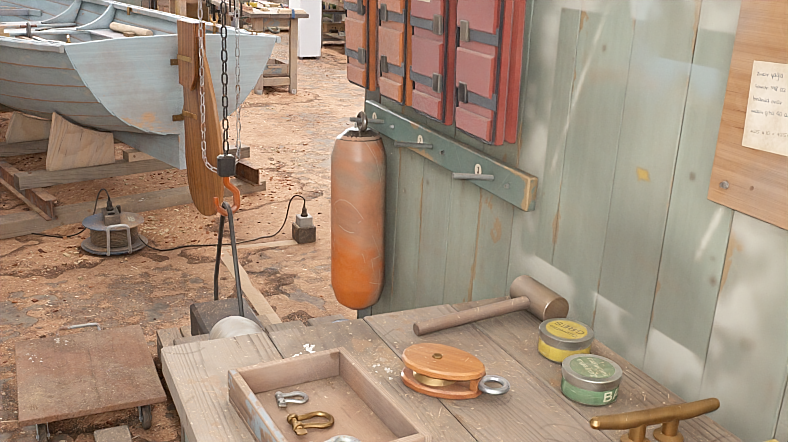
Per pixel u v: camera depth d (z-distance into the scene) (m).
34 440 2.506
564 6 1.481
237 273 2.667
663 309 1.322
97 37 6.093
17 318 3.276
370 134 2.164
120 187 4.958
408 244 2.182
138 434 2.564
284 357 1.307
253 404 1.075
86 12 6.536
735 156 1.135
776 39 1.056
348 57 2.193
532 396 1.225
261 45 4.352
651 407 1.212
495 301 1.549
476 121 1.604
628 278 1.392
